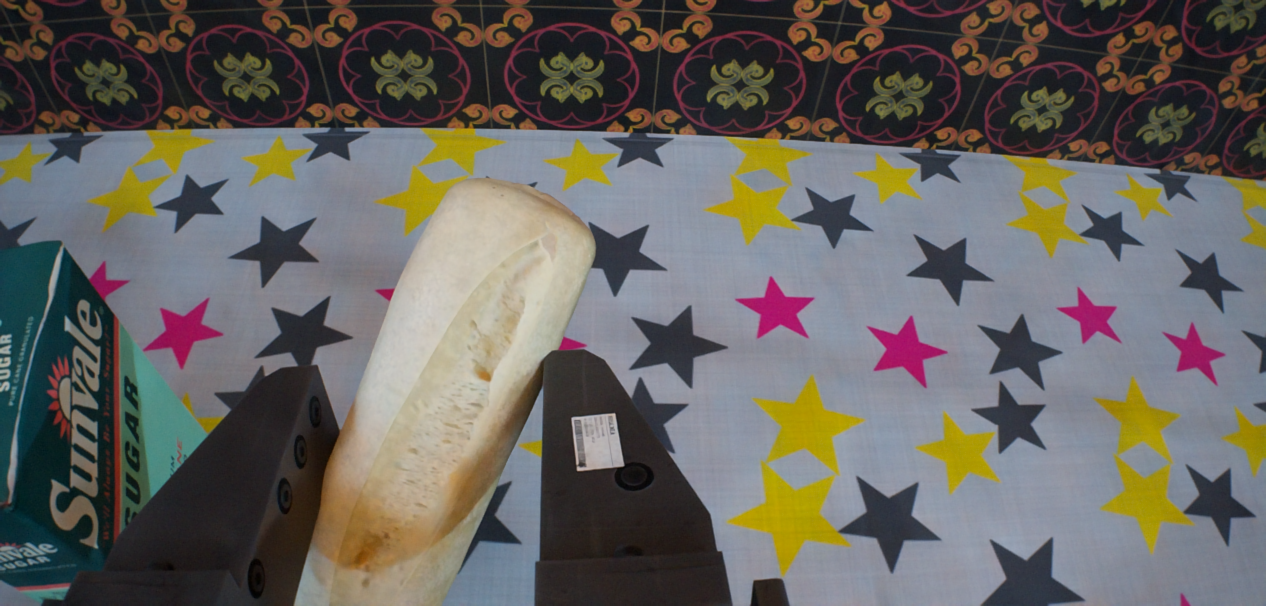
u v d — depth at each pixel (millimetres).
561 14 447
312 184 478
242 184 475
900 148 532
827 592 351
